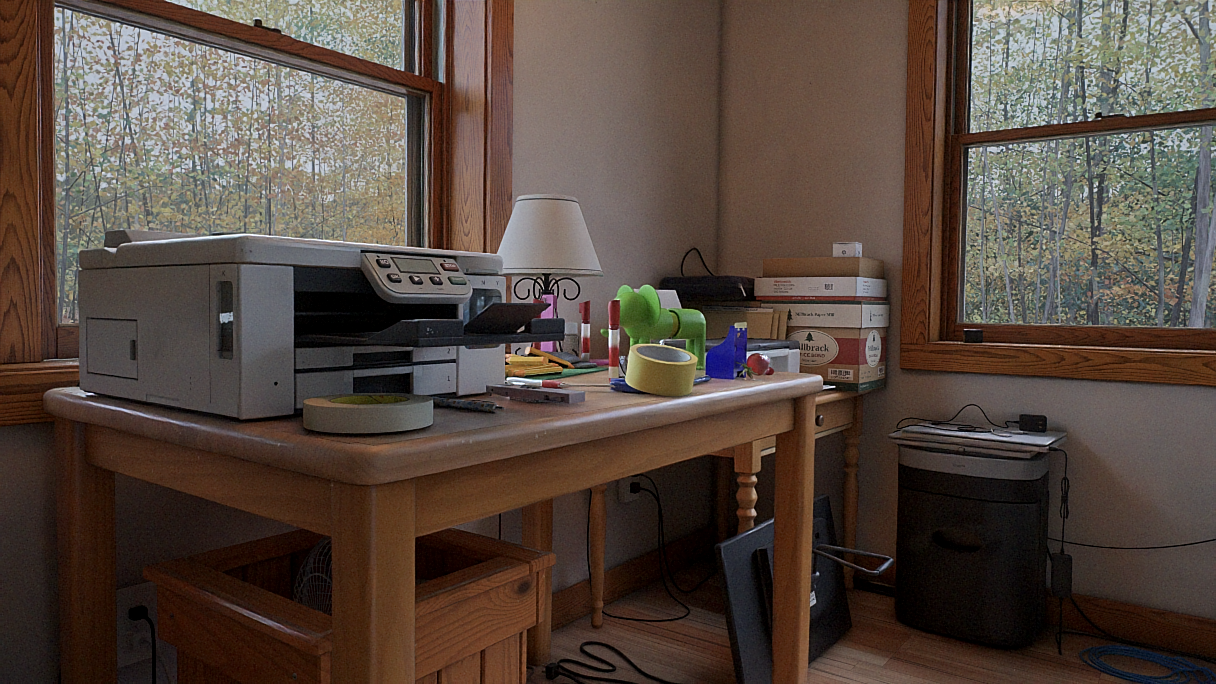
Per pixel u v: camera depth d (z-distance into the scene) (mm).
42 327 1300
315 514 812
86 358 1075
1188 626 2055
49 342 1324
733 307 2502
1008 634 2068
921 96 2411
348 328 1234
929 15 2391
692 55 2668
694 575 2633
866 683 1887
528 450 885
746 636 1760
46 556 1214
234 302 850
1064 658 2030
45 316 1318
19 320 1245
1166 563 2094
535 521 1939
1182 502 2070
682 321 1587
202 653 1066
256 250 856
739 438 1359
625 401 1091
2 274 1225
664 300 2318
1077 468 2210
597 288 2296
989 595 2081
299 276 900
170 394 938
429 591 1053
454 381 1089
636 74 2414
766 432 1443
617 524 2414
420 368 1041
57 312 1342
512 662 1194
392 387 1026
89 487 1145
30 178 1251
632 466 1106
